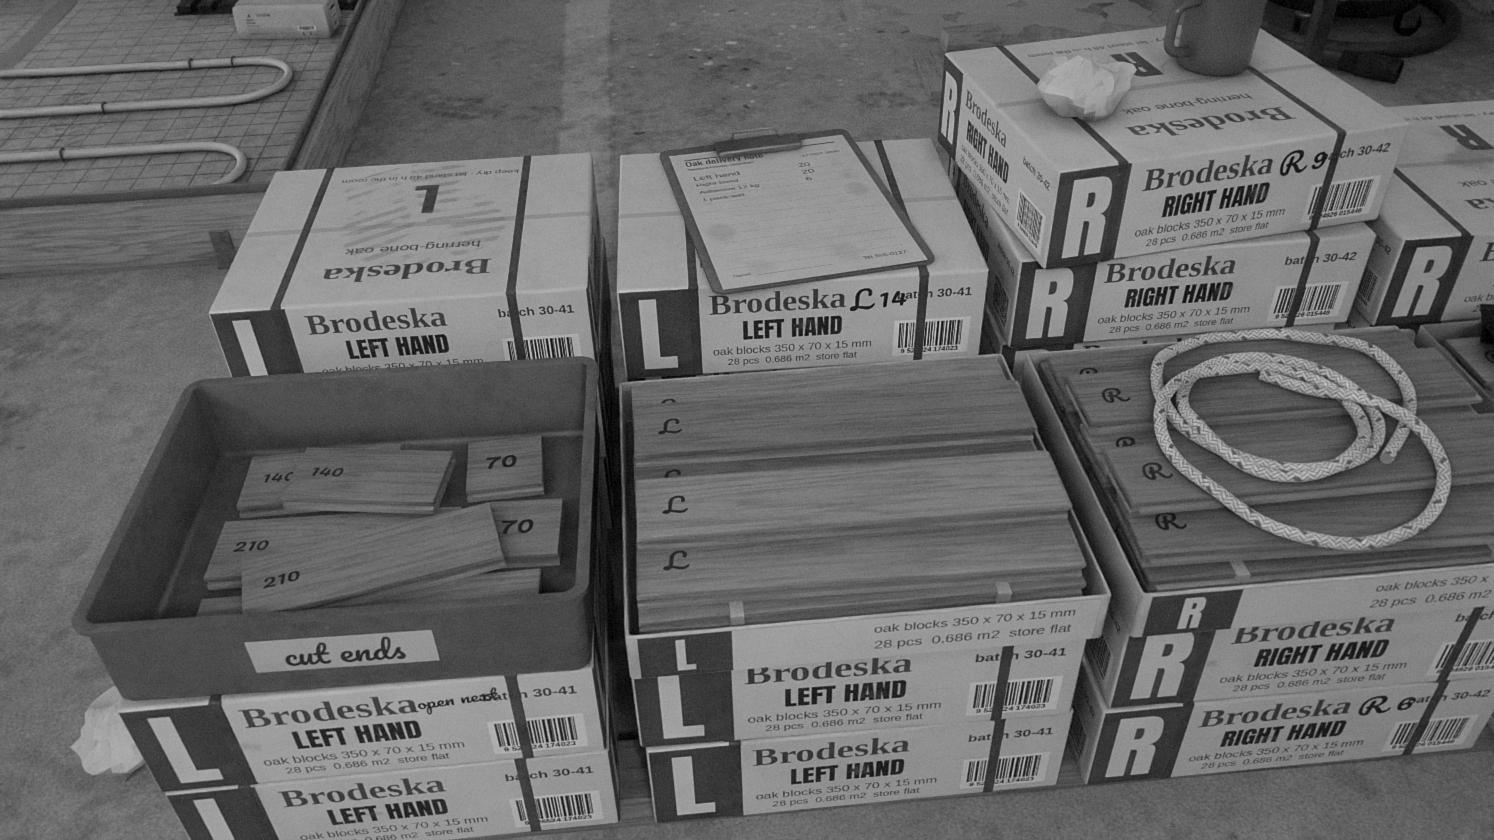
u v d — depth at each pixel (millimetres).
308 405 1137
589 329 1224
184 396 1102
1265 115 1203
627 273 1211
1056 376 1134
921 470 1009
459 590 997
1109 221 1171
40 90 2433
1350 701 1062
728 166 1379
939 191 1326
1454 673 1047
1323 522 968
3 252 1928
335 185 1379
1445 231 1228
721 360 1245
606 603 1158
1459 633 1013
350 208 1335
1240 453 999
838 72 2513
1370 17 2498
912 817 1137
